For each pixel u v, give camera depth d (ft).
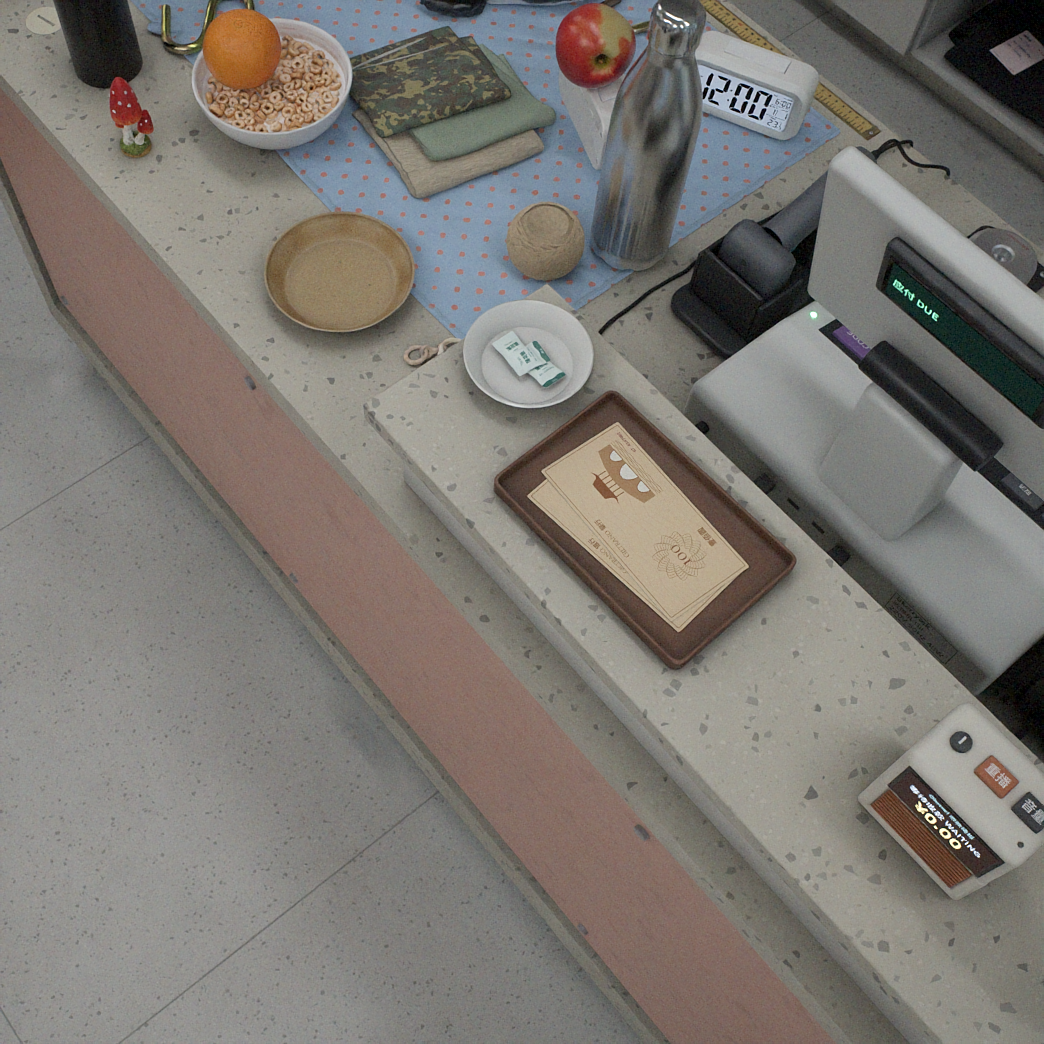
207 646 6.798
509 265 4.304
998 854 2.540
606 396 3.361
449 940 6.139
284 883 6.244
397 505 3.881
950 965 2.768
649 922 4.489
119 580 6.962
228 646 6.801
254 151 4.513
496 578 3.739
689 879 3.826
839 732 3.003
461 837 6.366
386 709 6.080
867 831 2.897
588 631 3.106
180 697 6.666
